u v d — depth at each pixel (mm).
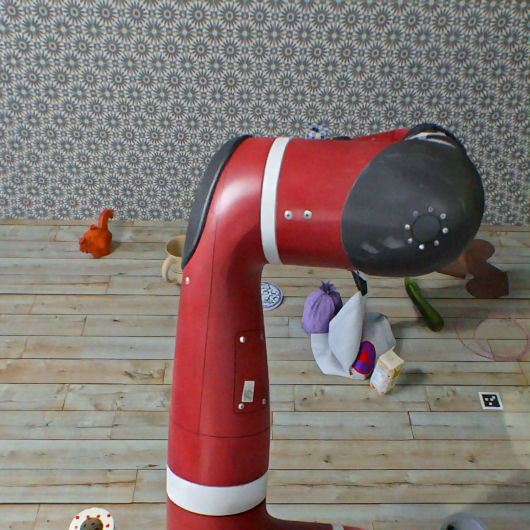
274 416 1076
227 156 410
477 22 1075
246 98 1193
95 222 1452
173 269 1256
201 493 483
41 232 1419
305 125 1246
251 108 1212
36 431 1041
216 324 437
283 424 1065
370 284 1326
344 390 1121
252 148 407
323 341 1197
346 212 380
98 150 1291
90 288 1292
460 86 1177
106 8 1047
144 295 1282
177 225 1453
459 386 1136
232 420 464
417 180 364
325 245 404
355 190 375
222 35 1088
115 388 1109
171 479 504
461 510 962
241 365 456
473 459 1027
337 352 1125
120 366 1146
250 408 471
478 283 1331
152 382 1121
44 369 1135
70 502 952
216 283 425
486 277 1338
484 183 1379
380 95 1191
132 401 1090
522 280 1350
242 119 1233
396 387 1130
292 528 553
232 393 458
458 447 1043
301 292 1302
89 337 1195
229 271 424
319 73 1151
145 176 1351
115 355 1164
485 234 1463
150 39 1093
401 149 377
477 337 1225
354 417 1080
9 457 1004
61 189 1379
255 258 431
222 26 1075
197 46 1105
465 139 1279
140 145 1282
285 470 1002
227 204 405
